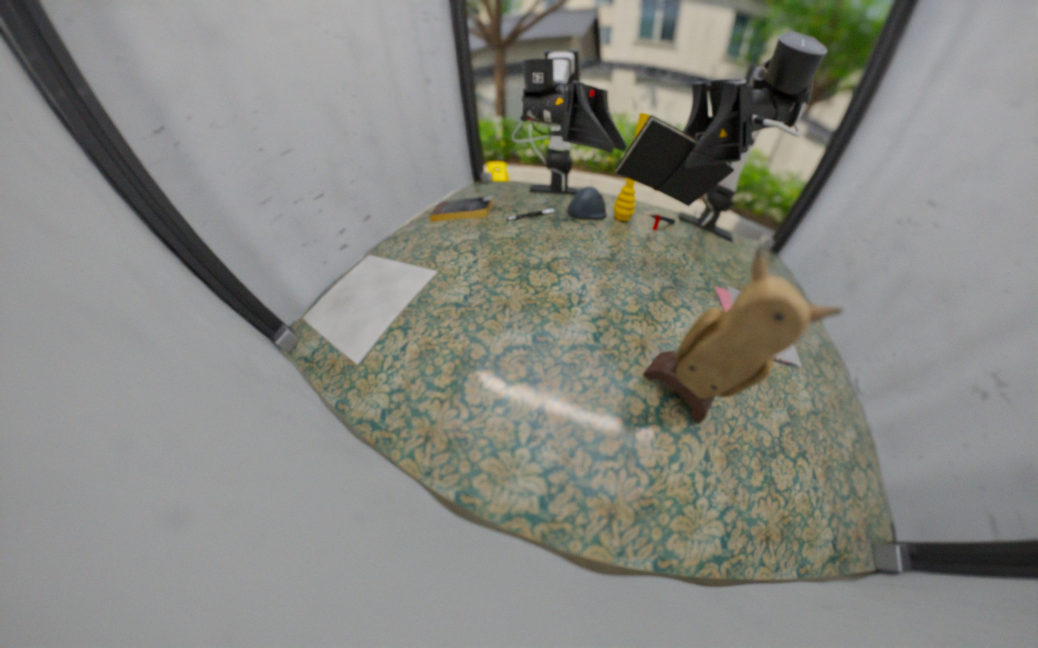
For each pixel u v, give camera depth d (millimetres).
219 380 74
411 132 468
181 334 60
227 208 167
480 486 188
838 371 201
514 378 269
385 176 457
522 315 334
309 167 278
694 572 105
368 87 295
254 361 149
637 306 337
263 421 84
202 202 128
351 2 140
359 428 221
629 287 367
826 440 142
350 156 351
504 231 503
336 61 203
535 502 176
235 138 136
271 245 264
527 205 605
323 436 141
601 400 244
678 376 207
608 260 419
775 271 408
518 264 416
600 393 250
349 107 285
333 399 244
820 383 199
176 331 56
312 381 260
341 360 287
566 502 174
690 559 115
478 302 355
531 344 300
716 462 175
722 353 150
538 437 221
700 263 417
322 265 387
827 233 274
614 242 464
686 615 53
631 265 408
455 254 450
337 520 66
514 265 414
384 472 161
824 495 99
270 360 196
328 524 59
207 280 152
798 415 180
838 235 238
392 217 531
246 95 115
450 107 531
